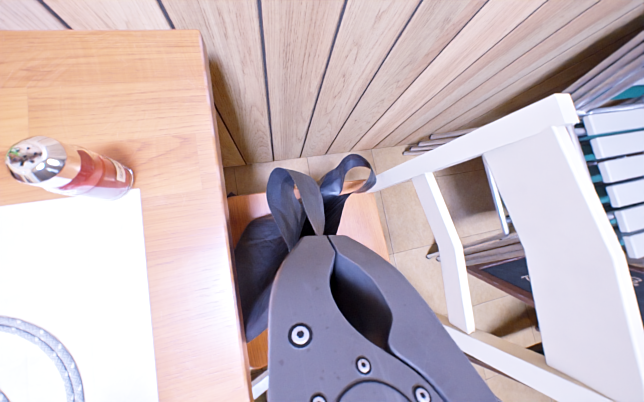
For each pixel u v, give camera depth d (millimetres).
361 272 107
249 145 784
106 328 223
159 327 232
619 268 218
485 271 909
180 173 257
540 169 253
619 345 219
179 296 239
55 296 220
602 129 496
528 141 255
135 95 261
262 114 589
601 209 225
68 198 233
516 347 320
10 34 246
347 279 118
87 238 231
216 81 434
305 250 121
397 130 909
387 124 823
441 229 407
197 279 245
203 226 254
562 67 631
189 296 241
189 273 244
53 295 219
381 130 874
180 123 265
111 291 229
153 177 252
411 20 375
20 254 219
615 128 504
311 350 69
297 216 270
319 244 129
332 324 77
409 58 470
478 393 62
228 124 609
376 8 339
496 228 1193
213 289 246
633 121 518
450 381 64
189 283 243
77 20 280
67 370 211
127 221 240
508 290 772
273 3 303
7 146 231
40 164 161
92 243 232
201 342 237
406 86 580
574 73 683
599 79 483
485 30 428
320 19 340
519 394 1080
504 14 397
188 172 259
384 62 470
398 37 408
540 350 928
